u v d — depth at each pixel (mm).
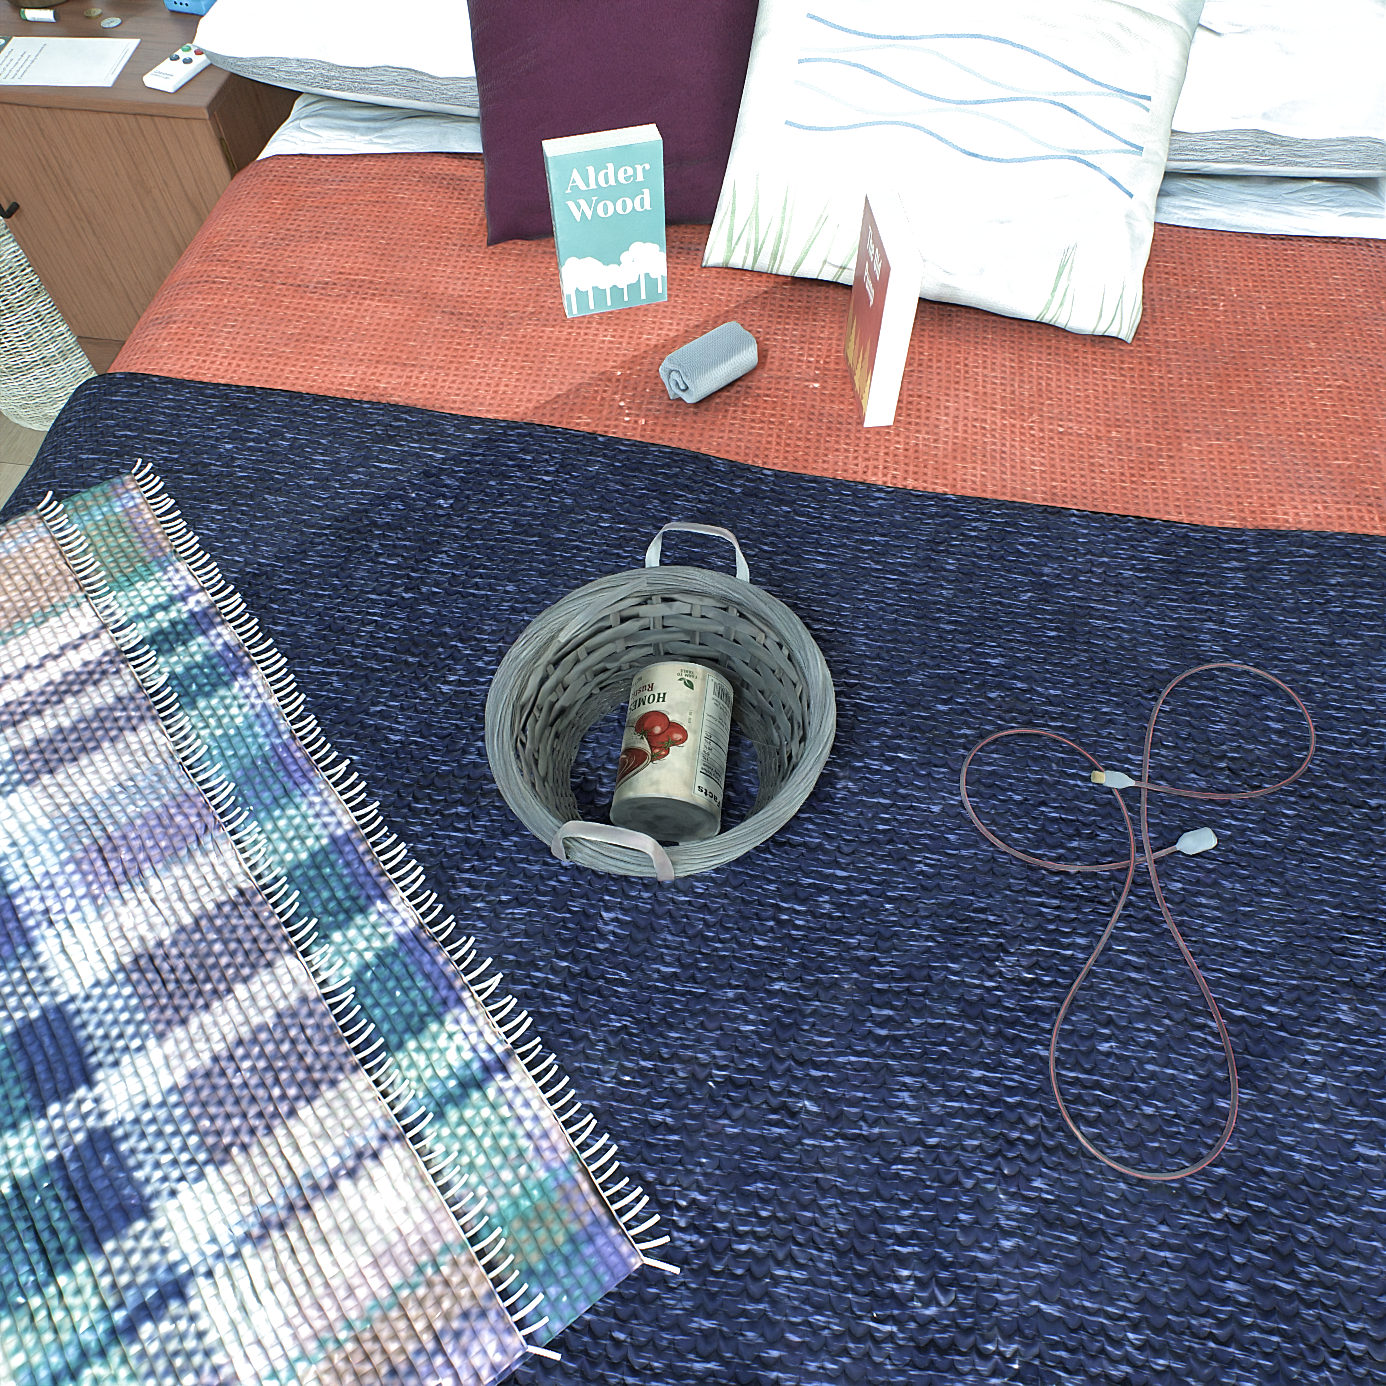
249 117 1466
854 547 943
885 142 1021
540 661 777
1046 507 964
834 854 784
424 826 798
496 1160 664
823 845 788
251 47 1264
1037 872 775
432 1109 682
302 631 898
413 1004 718
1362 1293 629
